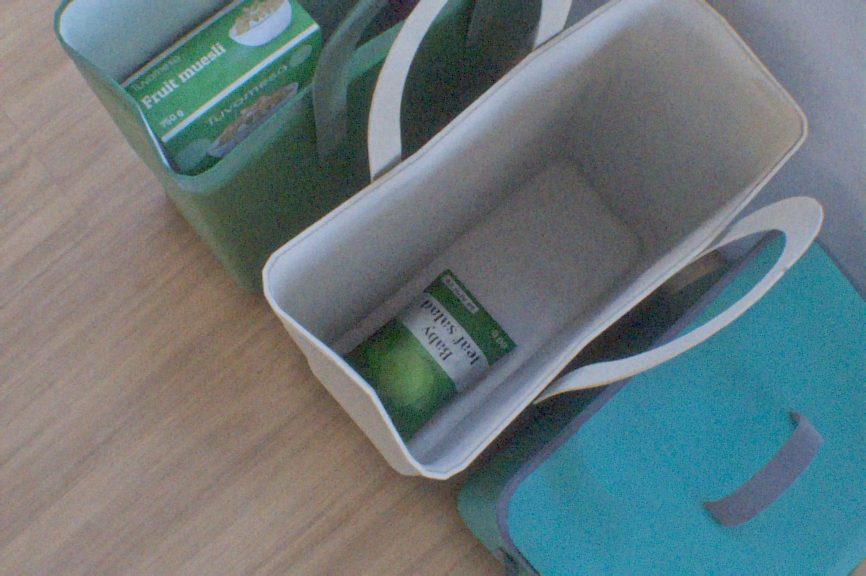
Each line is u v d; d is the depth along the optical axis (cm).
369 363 77.6
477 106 53.4
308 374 81.6
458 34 62.5
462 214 79.0
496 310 83.9
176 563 76.8
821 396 57.3
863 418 57.1
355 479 79.9
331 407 81.1
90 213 83.2
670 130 70.3
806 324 58.3
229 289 82.7
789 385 57.2
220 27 63.3
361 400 53.6
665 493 54.9
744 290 58.6
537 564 53.3
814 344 58.0
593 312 81.7
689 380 56.7
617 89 72.8
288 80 67.5
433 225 72.4
